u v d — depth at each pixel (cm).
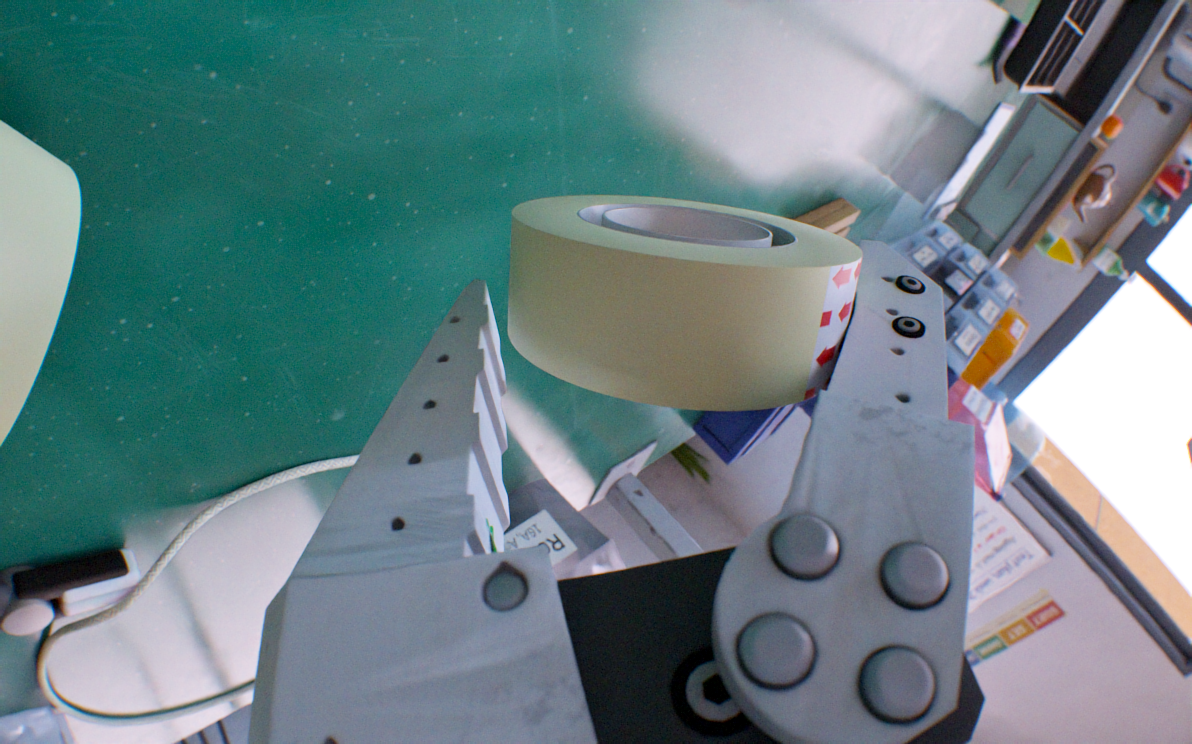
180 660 24.4
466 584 5.5
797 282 7.3
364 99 13.0
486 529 7.4
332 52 11.6
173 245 12.0
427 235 17.7
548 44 15.4
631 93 19.1
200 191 11.6
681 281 7.2
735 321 7.3
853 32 25.7
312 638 5.1
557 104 17.3
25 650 16.0
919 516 5.1
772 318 7.4
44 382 11.4
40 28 7.1
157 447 15.5
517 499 37.9
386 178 15.1
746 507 335.5
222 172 11.7
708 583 5.7
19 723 17.3
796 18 21.9
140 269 11.7
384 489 7.2
